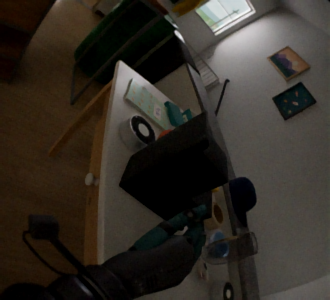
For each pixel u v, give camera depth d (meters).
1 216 0.691
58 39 1.568
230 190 0.822
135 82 0.715
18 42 0.866
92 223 0.437
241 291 0.573
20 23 0.665
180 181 0.401
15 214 0.762
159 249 0.193
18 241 0.706
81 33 1.934
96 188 0.484
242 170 1.964
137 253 0.186
